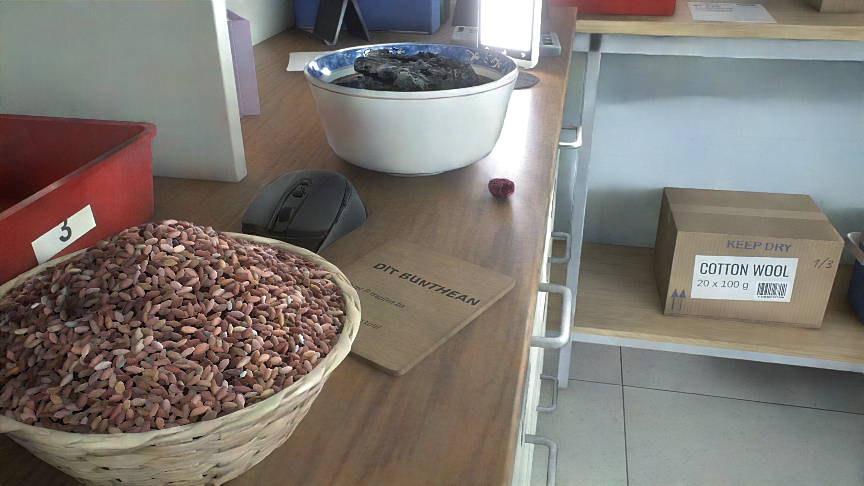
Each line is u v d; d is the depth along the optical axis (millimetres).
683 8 1428
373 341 364
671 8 1340
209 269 261
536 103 756
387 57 579
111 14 519
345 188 480
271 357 255
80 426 225
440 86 537
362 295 404
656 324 1664
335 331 280
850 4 1352
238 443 247
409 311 389
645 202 2006
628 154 1954
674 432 1604
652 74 1850
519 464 702
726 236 1584
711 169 1929
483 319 389
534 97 776
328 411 323
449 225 493
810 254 1572
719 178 1936
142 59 530
